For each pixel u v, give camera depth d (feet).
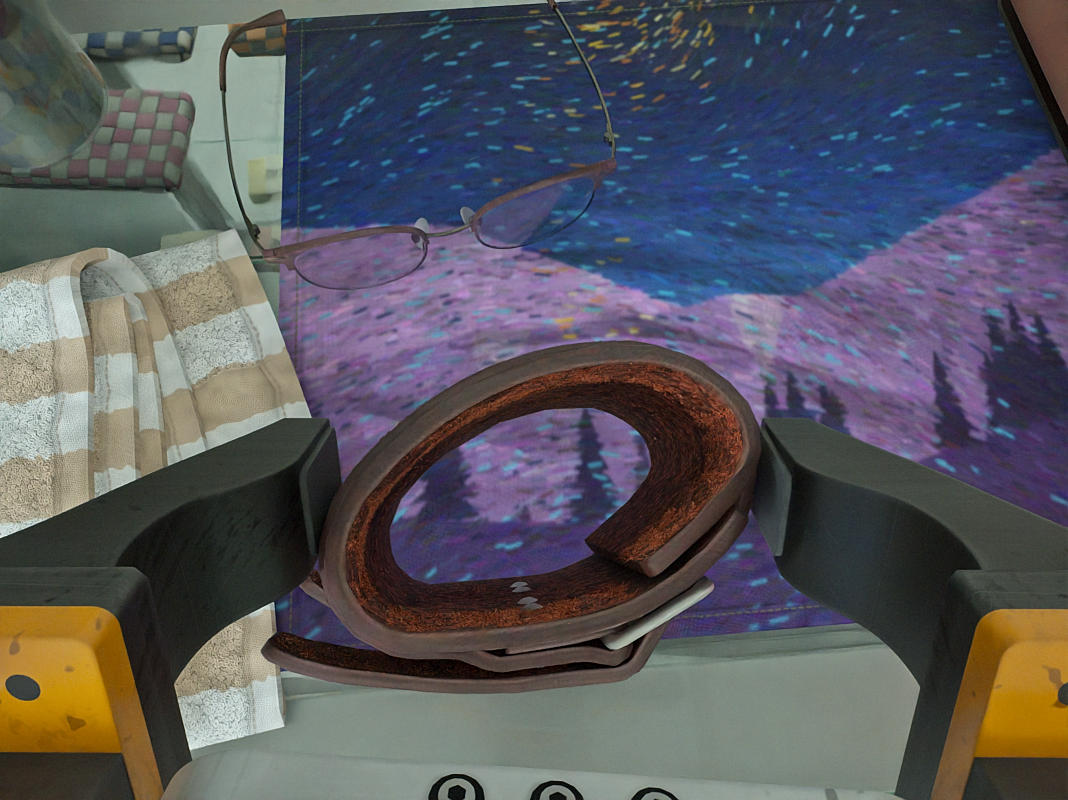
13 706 0.221
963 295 1.034
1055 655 0.210
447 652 0.418
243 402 0.937
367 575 0.446
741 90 1.139
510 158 1.102
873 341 1.013
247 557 0.383
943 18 1.181
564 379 0.439
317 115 1.125
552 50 1.162
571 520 0.939
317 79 1.145
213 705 0.852
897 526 0.353
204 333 0.963
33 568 0.241
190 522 0.354
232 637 0.873
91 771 0.222
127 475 0.867
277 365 0.964
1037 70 1.122
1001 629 0.214
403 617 0.420
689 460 0.508
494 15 1.183
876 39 1.169
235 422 0.927
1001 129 1.117
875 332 1.017
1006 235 1.063
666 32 1.173
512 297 1.033
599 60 1.156
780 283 1.040
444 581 0.916
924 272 1.045
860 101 1.133
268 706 0.849
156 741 0.248
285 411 0.946
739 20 1.180
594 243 1.059
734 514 0.404
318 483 0.422
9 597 0.228
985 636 0.218
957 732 0.233
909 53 1.160
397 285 1.039
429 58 1.158
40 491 0.848
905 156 1.103
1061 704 0.217
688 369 0.412
